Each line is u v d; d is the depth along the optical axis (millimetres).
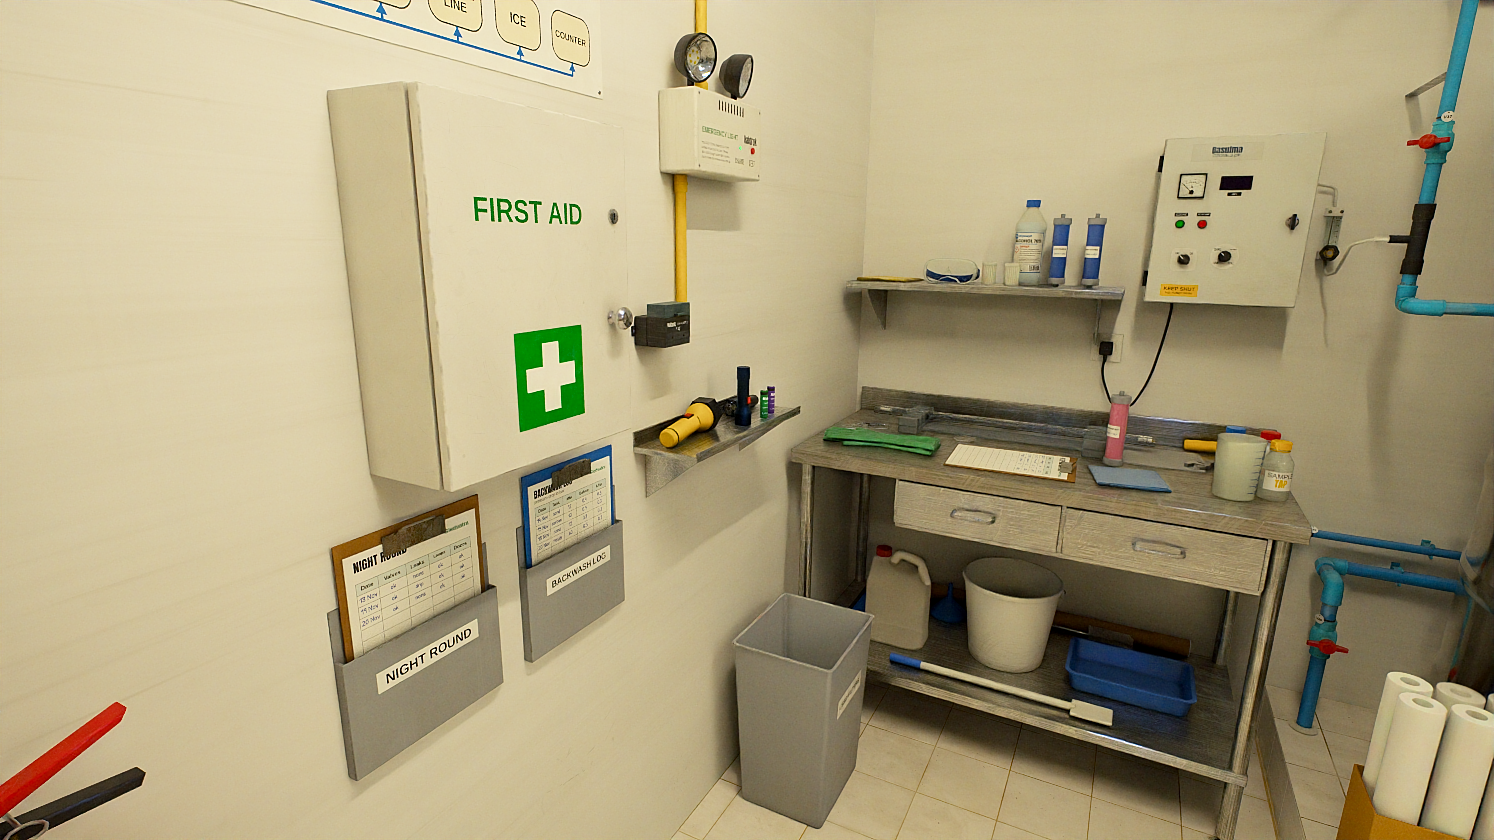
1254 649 1659
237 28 756
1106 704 1977
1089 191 2153
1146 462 1983
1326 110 1870
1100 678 1990
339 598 925
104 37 663
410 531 1004
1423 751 1251
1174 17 1977
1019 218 2256
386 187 827
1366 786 1377
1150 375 2111
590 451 1342
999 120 2227
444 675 1078
